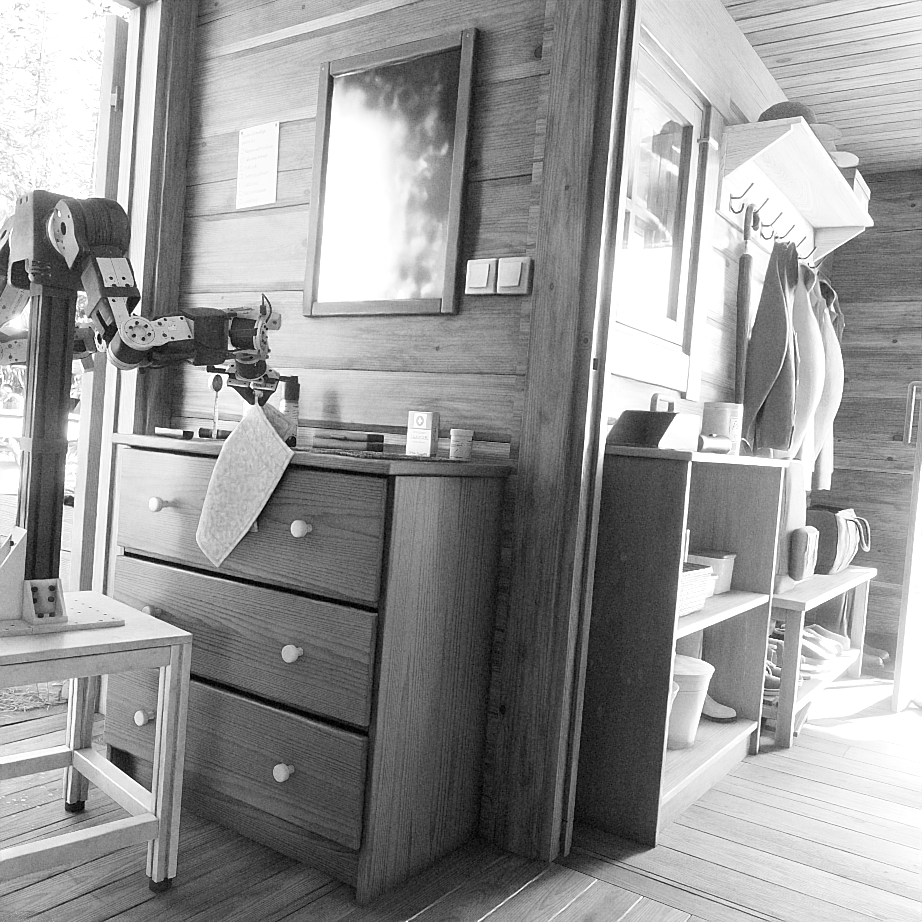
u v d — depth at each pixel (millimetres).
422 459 1691
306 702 1659
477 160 1954
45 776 2054
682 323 2645
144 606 1936
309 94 2248
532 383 1844
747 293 2973
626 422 2149
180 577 1869
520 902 1659
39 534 1580
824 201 3416
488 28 1945
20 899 1537
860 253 4168
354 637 1595
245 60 2384
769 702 2749
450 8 2004
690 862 1878
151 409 2473
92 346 1825
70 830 1802
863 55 2967
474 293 1921
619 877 1787
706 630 2681
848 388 4181
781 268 3096
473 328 1953
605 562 2008
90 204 1445
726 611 2242
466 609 1804
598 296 1792
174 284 2501
